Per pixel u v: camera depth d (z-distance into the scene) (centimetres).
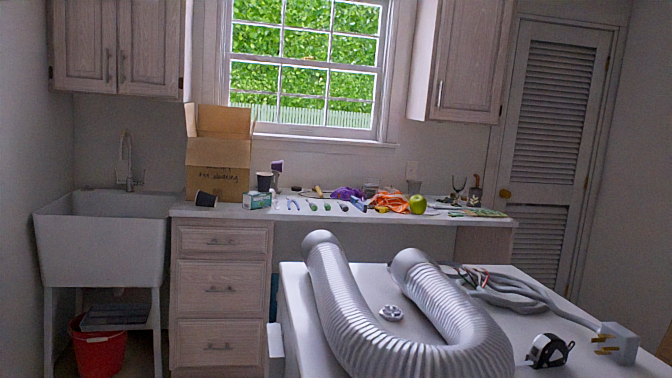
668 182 262.9
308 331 90.5
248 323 220.1
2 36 171.4
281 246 281.2
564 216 315.6
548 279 323.4
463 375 65.6
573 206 314.0
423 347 69.1
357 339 72.5
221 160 214.0
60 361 236.6
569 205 313.6
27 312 202.7
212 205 210.7
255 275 215.6
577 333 99.0
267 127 271.3
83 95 244.8
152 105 252.2
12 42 178.9
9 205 182.7
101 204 245.2
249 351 222.4
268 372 103.1
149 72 217.4
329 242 116.3
